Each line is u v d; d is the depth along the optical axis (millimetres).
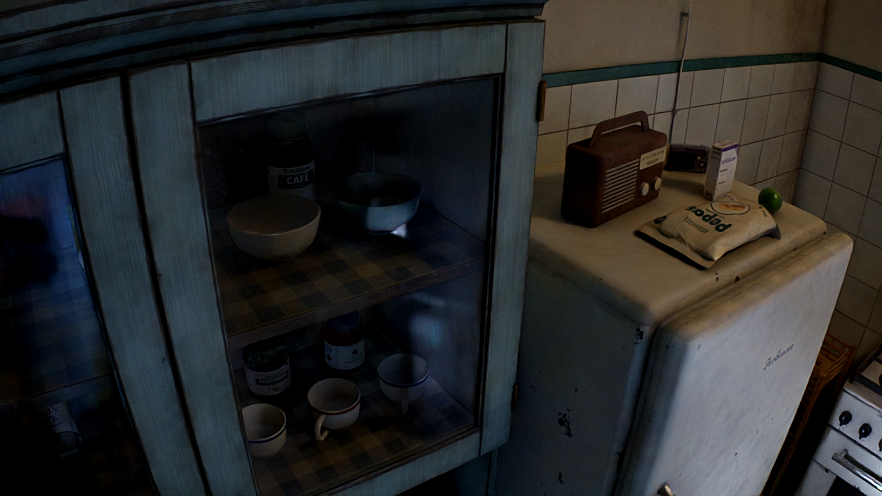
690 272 970
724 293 956
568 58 1384
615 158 1055
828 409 2192
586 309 980
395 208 928
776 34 1820
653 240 1059
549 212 1142
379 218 931
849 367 2170
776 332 1017
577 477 1096
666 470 975
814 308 1096
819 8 1926
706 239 1001
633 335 909
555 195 1207
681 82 1622
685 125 1701
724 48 1689
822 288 1082
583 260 997
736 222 1022
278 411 1023
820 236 1140
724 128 1819
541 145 1430
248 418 1029
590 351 994
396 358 1161
